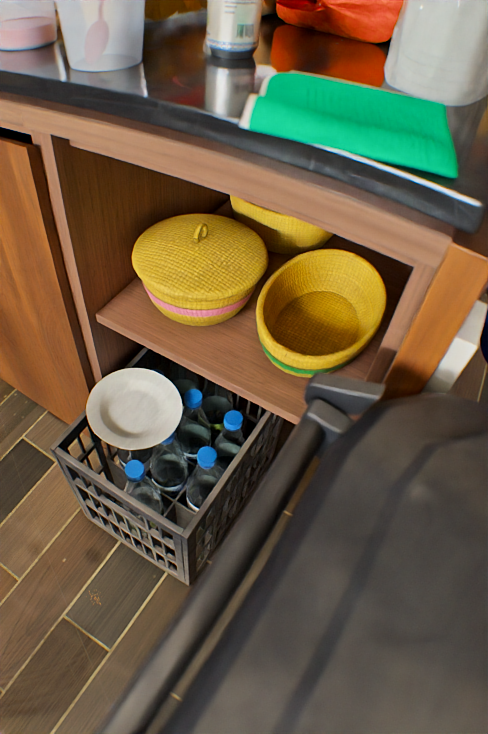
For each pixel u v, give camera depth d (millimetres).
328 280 835
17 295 811
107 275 764
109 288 786
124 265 794
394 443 335
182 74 464
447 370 430
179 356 731
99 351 848
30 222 627
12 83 486
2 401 1276
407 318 431
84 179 608
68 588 972
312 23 635
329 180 372
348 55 567
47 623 919
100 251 717
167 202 818
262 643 250
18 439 1203
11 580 970
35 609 935
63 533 1052
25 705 809
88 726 796
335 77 489
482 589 241
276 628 255
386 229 358
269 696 227
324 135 344
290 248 882
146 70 471
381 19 588
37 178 563
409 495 292
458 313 371
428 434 338
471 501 283
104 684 850
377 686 215
